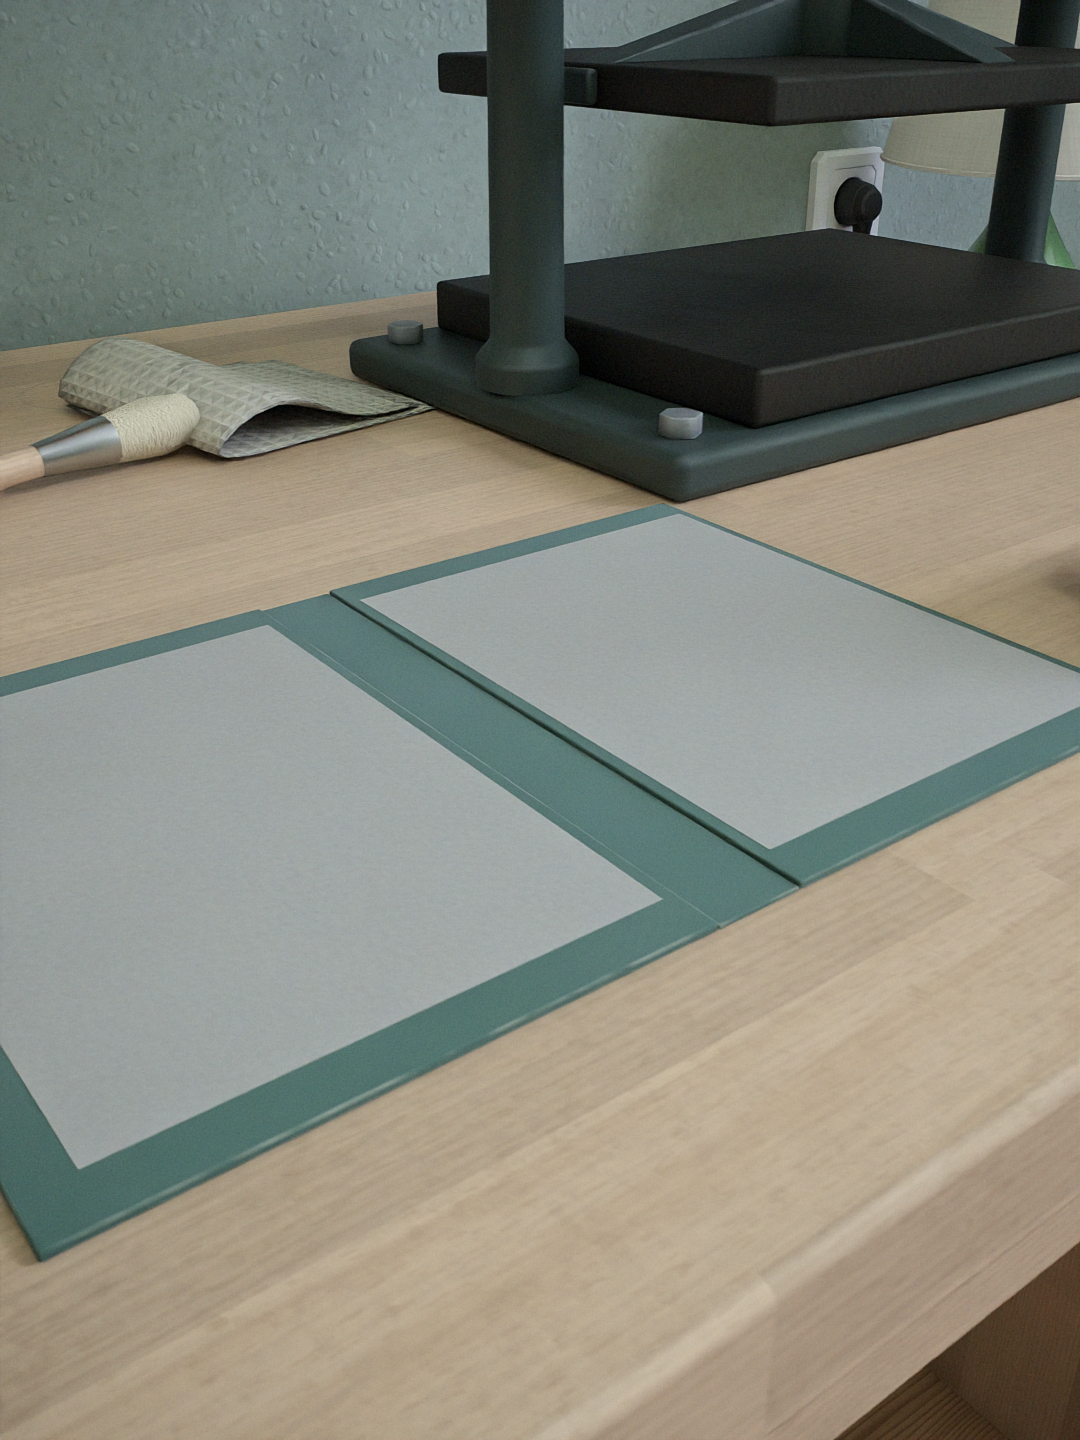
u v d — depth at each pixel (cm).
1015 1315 111.3
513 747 38.0
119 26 79.1
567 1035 27.9
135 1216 23.7
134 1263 22.9
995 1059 27.2
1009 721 39.1
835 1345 24.5
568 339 66.2
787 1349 23.4
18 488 57.7
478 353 64.3
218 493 57.2
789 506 55.8
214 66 83.1
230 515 54.8
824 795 35.6
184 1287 22.5
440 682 41.5
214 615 46.2
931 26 62.7
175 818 34.6
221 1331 21.8
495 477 59.0
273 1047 27.2
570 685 41.1
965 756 37.4
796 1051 27.4
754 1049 27.5
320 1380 21.0
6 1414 20.5
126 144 81.7
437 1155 25.0
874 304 68.5
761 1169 24.7
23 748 37.7
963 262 78.6
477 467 60.2
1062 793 36.2
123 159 82.0
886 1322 25.5
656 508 54.9
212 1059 26.9
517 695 40.5
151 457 61.5
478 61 66.1
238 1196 24.2
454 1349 21.5
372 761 37.1
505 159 59.2
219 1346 21.5
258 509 55.4
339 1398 20.7
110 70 79.7
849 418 60.2
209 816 34.6
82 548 51.6
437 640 43.9
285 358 77.5
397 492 57.3
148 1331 21.8
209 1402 20.7
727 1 103.8
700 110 55.8
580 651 43.2
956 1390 119.8
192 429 61.0
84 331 84.3
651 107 57.9
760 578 48.4
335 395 68.7
